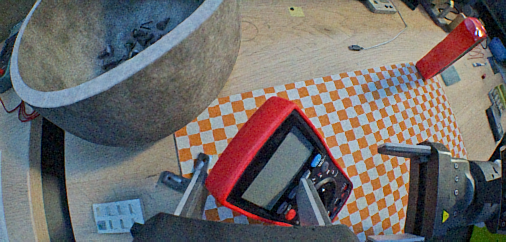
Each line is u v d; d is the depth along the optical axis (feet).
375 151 0.985
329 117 1.043
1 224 0.396
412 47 1.369
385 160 0.976
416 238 0.443
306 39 1.238
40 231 0.516
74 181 0.782
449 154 0.494
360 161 0.967
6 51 0.648
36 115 0.707
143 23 1.113
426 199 0.504
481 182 0.413
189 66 0.519
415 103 1.143
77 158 0.829
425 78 1.190
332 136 1.006
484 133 1.161
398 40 1.369
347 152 0.980
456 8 1.965
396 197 0.901
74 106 0.366
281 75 1.119
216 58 0.614
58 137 1.013
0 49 0.804
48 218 0.684
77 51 0.867
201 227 0.255
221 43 0.600
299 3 1.369
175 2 1.119
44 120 0.889
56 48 0.698
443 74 1.320
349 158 0.969
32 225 0.483
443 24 1.589
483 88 1.391
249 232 0.257
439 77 1.296
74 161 0.820
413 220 0.535
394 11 1.458
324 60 1.190
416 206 0.547
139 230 0.262
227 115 0.996
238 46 0.793
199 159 0.892
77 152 0.841
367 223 0.848
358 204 0.884
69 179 0.779
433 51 1.047
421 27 1.518
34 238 0.459
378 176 0.938
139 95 0.456
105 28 1.007
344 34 1.299
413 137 1.049
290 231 0.263
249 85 1.078
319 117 1.037
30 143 0.647
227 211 0.832
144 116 0.531
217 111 0.999
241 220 0.822
